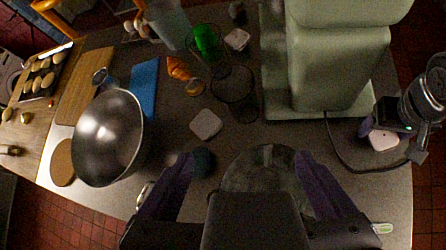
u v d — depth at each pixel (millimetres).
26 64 1088
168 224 88
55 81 882
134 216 105
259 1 484
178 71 599
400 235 325
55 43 1995
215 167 502
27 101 945
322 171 143
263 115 477
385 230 332
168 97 617
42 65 931
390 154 388
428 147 1032
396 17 166
